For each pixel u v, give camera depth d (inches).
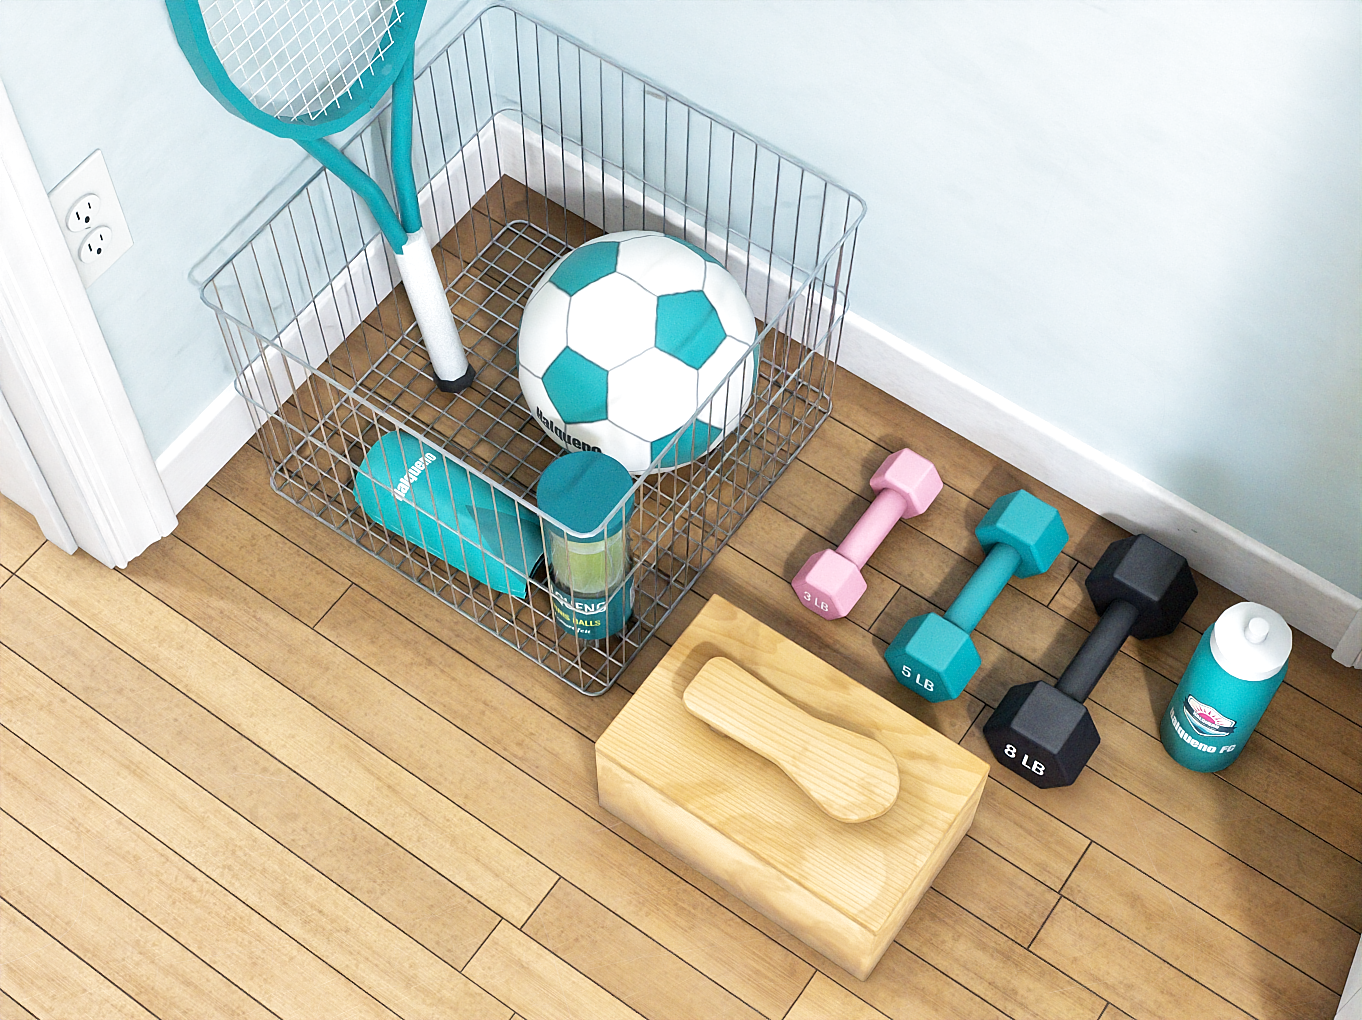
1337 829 70.24
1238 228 61.34
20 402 66.28
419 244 72.32
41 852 69.51
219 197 68.37
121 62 60.47
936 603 74.46
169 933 68.15
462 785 70.83
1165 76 58.61
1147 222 63.56
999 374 74.21
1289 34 54.78
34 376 64.34
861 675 73.01
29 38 56.59
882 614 74.23
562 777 71.00
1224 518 72.40
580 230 82.72
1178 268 64.25
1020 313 70.82
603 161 76.36
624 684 72.77
